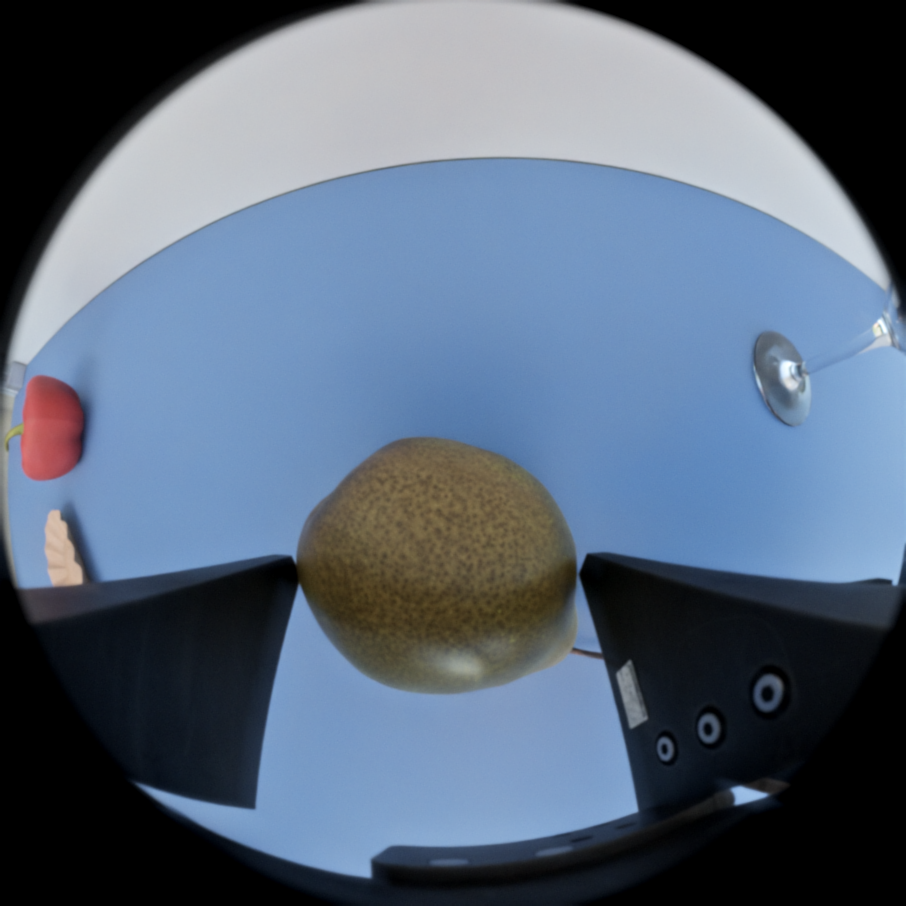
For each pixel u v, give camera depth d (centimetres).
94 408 16.4
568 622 9.1
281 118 10.5
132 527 15.2
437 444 9.3
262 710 5.7
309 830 12.6
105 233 11.9
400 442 9.3
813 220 12.6
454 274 15.3
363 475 8.0
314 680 13.9
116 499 15.5
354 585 7.0
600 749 12.8
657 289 14.8
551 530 8.3
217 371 15.6
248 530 14.7
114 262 15.5
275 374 15.4
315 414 15.0
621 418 14.3
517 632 7.0
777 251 14.7
